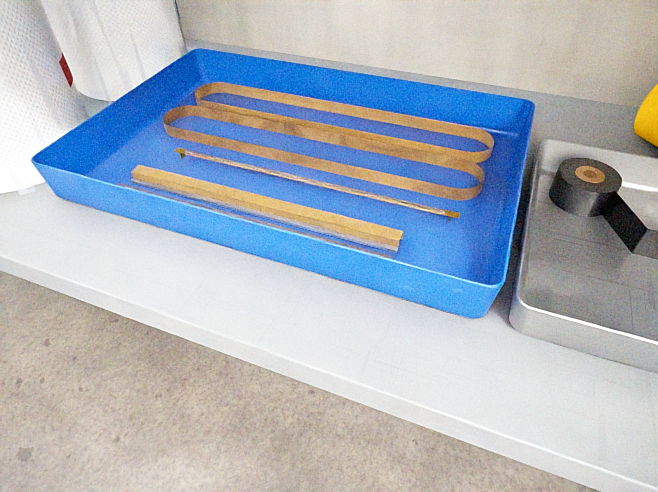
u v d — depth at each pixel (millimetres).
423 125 561
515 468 456
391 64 739
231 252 424
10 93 439
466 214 451
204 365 544
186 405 509
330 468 459
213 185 472
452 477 451
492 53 670
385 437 480
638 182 470
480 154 504
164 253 425
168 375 535
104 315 599
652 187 467
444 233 432
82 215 466
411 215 451
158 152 538
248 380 529
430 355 344
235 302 383
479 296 337
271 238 385
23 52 436
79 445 479
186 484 450
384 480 450
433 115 571
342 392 347
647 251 402
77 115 518
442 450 470
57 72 481
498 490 442
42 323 591
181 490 447
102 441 482
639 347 312
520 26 633
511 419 308
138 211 437
